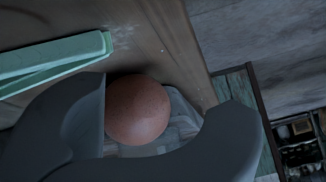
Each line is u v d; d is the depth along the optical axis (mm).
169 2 255
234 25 2671
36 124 160
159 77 401
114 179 139
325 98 6549
